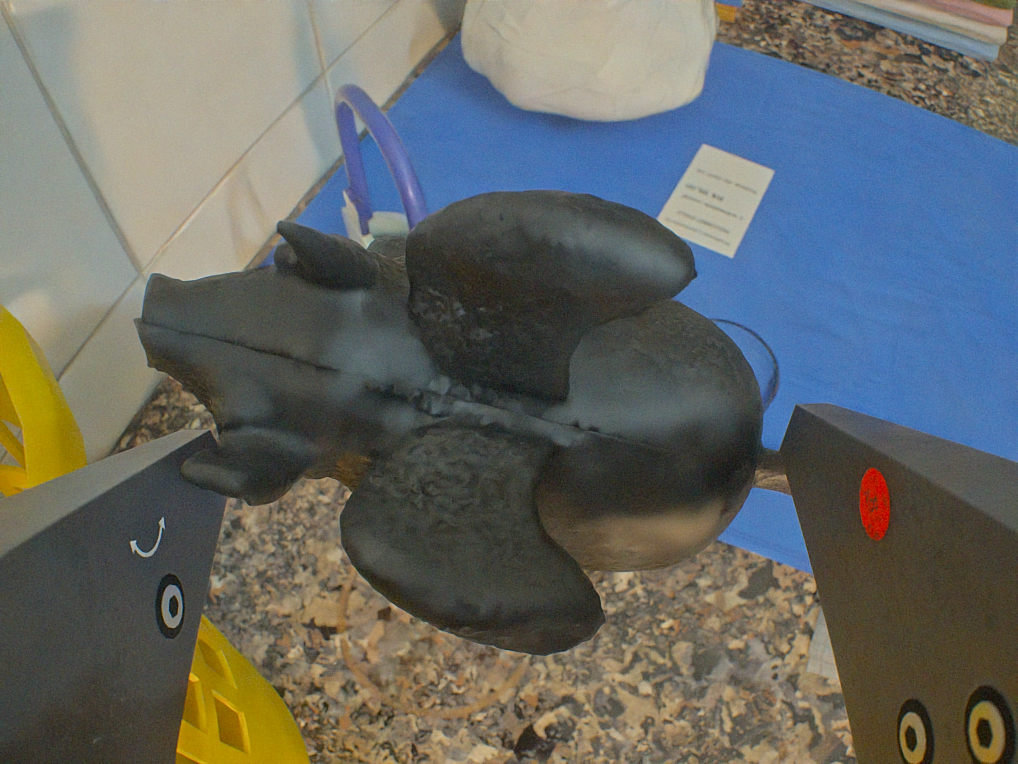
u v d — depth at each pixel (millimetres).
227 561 402
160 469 90
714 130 576
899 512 74
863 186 544
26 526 64
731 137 571
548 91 525
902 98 610
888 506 76
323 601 390
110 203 374
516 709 360
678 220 521
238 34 415
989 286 492
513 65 515
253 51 434
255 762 241
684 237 513
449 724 357
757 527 405
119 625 76
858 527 84
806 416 101
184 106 399
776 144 568
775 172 550
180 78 386
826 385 451
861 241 514
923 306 483
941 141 576
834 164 556
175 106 392
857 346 466
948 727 61
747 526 405
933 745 63
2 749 52
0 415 206
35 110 302
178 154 410
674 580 393
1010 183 552
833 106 596
